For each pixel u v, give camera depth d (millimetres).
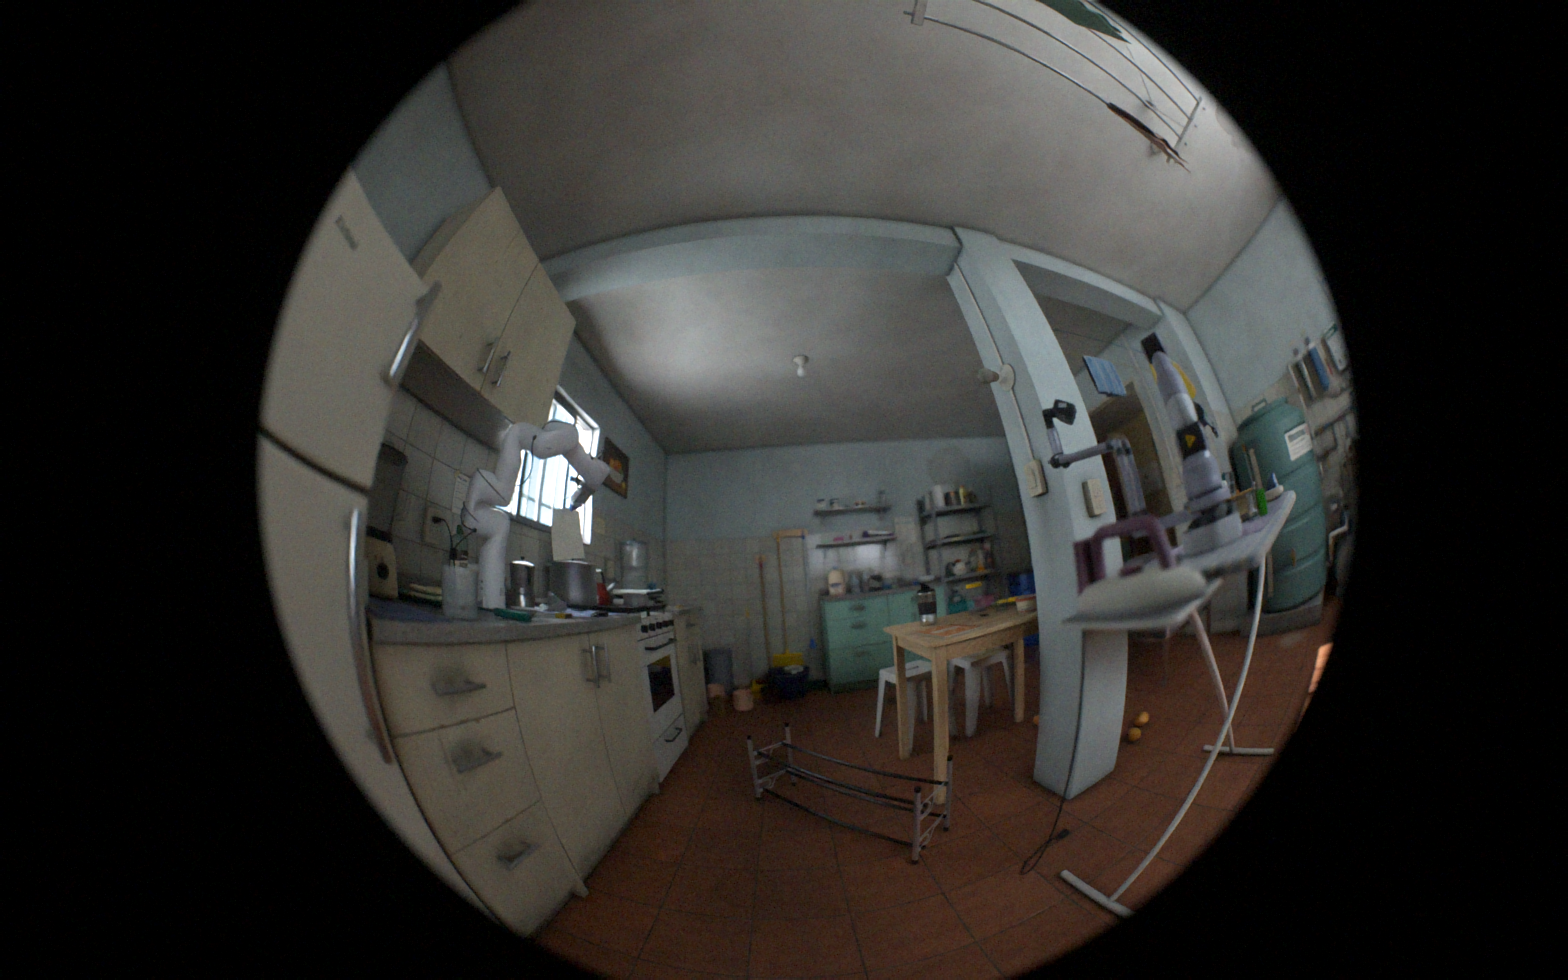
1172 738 496
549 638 675
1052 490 980
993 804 729
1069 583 874
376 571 296
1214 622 1008
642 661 1250
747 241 1260
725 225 1252
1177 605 225
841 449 3819
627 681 1052
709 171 1017
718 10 315
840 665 2678
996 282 1200
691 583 3278
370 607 196
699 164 975
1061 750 706
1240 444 908
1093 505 871
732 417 3103
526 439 826
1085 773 589
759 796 1024
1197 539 336
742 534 3473
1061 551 927
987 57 447
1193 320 1420
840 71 622
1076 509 895
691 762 1350
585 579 1377
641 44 379
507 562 1104
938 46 457
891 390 2876
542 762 449
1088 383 2476
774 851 660
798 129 876
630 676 1088
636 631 1244
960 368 2583
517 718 446
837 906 371
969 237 1305
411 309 250
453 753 216
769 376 2555
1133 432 3624
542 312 1028
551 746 511
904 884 431
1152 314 1471
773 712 2239
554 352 1159
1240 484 975
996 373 1163
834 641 2745
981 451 3918
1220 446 1120
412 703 185
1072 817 457
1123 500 3465
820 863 588
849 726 1862
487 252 622
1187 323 1477
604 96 546
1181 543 1476
